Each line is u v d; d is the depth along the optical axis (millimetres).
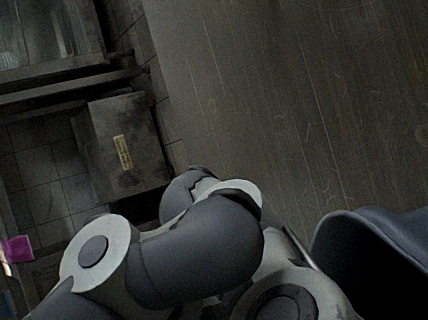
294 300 119
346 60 430
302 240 538
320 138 480
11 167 2833
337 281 308
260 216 125
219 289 115
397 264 327
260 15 506
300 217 532
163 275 115
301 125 497
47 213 2890
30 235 2829
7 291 2604
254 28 519
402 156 406
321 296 117
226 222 113
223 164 628
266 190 569
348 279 311
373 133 426
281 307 118
